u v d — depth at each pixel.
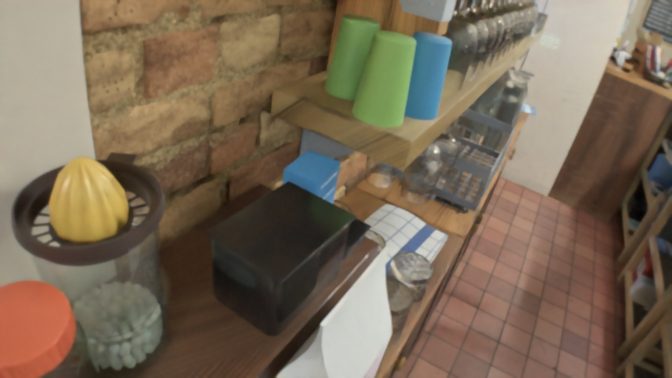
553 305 2.166
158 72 0.430
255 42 0.552
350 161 1.053
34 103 0.319
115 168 0.367
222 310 0.472
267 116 0.653
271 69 0.613
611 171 2.863
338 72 0.616
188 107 0.495
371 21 0.592
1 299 0.251
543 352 1.880
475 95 0.859
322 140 0.763
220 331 0.447
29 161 0.335
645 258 2.203
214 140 0.563
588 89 2.729
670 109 2.658
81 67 0.346
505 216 2.839
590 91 2.727
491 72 0.951
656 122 2.567
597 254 2.645
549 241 2.676
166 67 0.437
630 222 2.766
